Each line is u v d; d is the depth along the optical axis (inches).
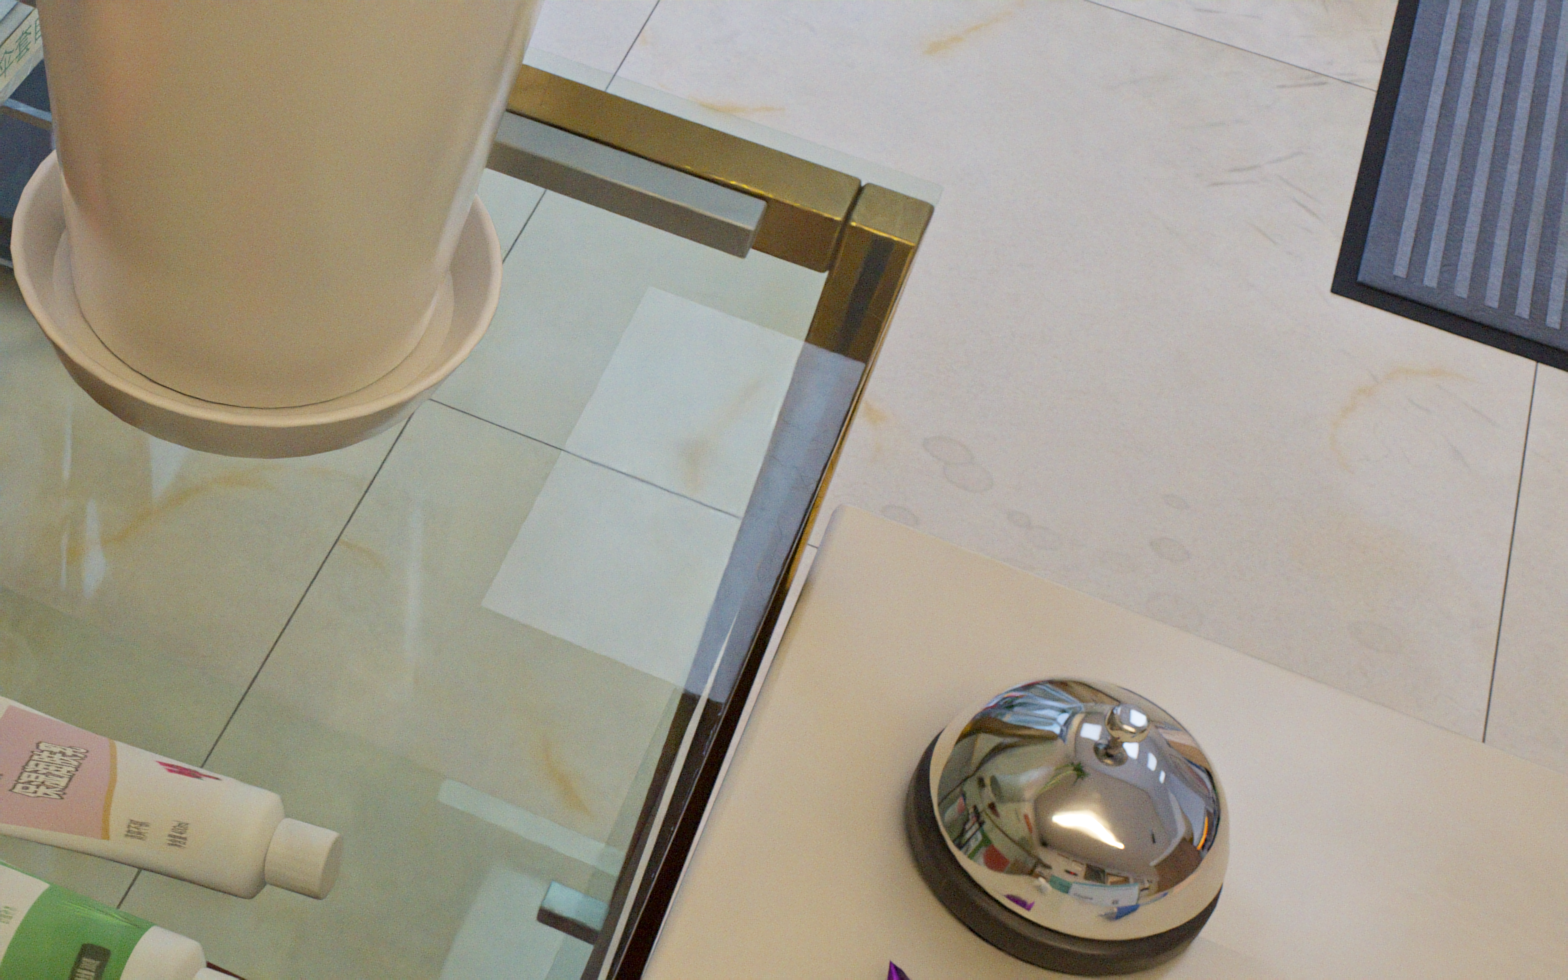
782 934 25.47
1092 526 72.45
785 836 26.31
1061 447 74.61
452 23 18.10
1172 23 89.84
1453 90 87.66
